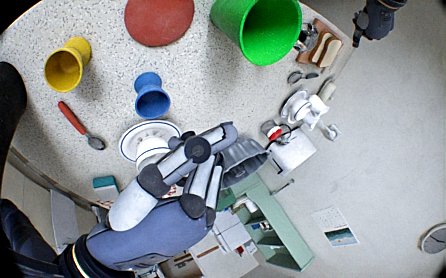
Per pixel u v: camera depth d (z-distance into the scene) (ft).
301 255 3.368
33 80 0.189
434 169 0.628
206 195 0.283
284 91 1.399
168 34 0.485
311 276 3.641
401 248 0.920
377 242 1.525
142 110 0.568
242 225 6.523
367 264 1.622
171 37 0.503
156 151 0.740
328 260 2.851
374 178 1.710
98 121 0.586
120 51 0.431
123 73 0.512
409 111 0.999
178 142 0.407
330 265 2.773
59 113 0.386
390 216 1.357
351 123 1.964
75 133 0.519
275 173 4.247
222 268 8.279
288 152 2.288
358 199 2.038
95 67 0.402
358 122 1.843
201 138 0.273
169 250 0.232
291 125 2.435
